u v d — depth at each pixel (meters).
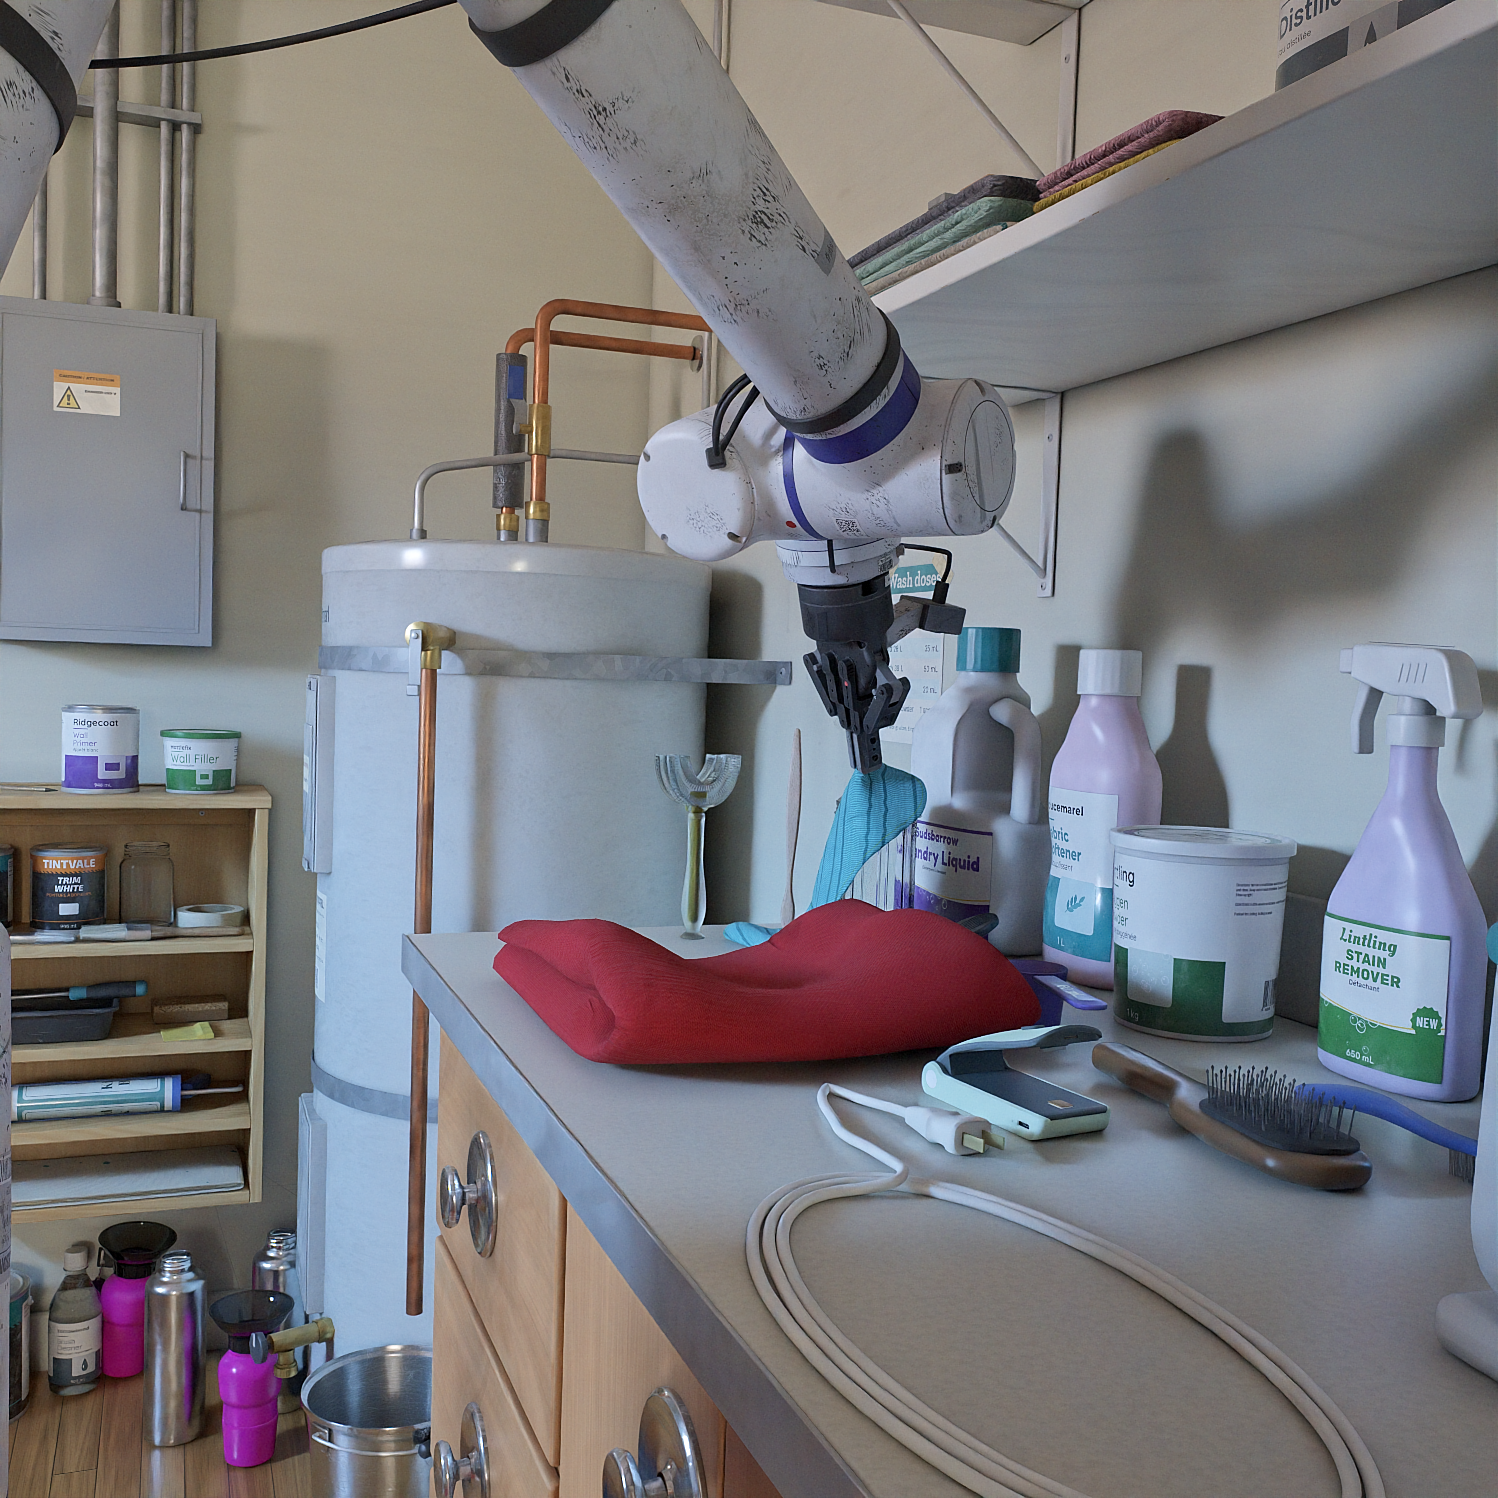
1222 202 0.837
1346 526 1.059
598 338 2.304
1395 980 0.885
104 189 2.232
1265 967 1.009
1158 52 1.268
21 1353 2.206
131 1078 2.236
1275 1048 0.994
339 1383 1.925
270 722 2.426
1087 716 1.181
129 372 2.229
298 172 2.386
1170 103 1.252
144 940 2.194
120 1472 2.070
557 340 2.282
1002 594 1.496
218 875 2.408
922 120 1.669
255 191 2.365
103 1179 2.236
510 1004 1.047
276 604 2.417
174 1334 2.131
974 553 1.549
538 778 1.939
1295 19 0.811
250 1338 2.011
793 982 1.030
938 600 1.248
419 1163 1.902
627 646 1.984
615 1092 0.838
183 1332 2.137
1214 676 1.191
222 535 2.381
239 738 2.410
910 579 1.681
